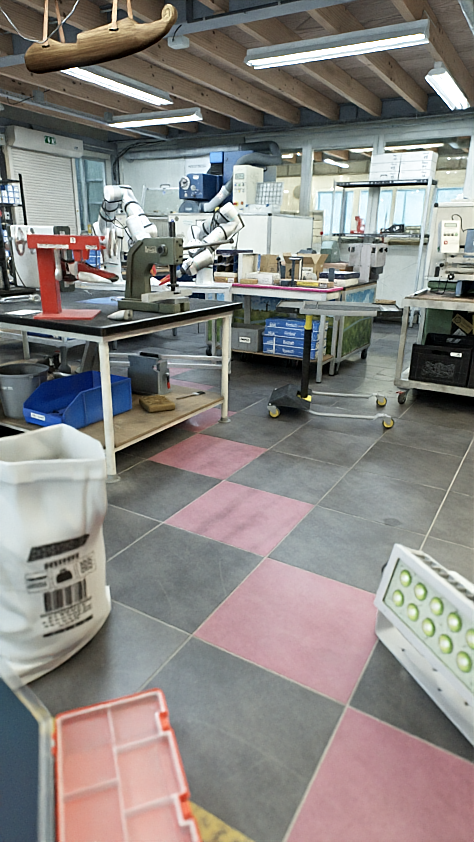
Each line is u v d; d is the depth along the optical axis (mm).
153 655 1579
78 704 1414
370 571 1998
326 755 1291
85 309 2890
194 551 2098
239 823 1142
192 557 2059
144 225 3624
